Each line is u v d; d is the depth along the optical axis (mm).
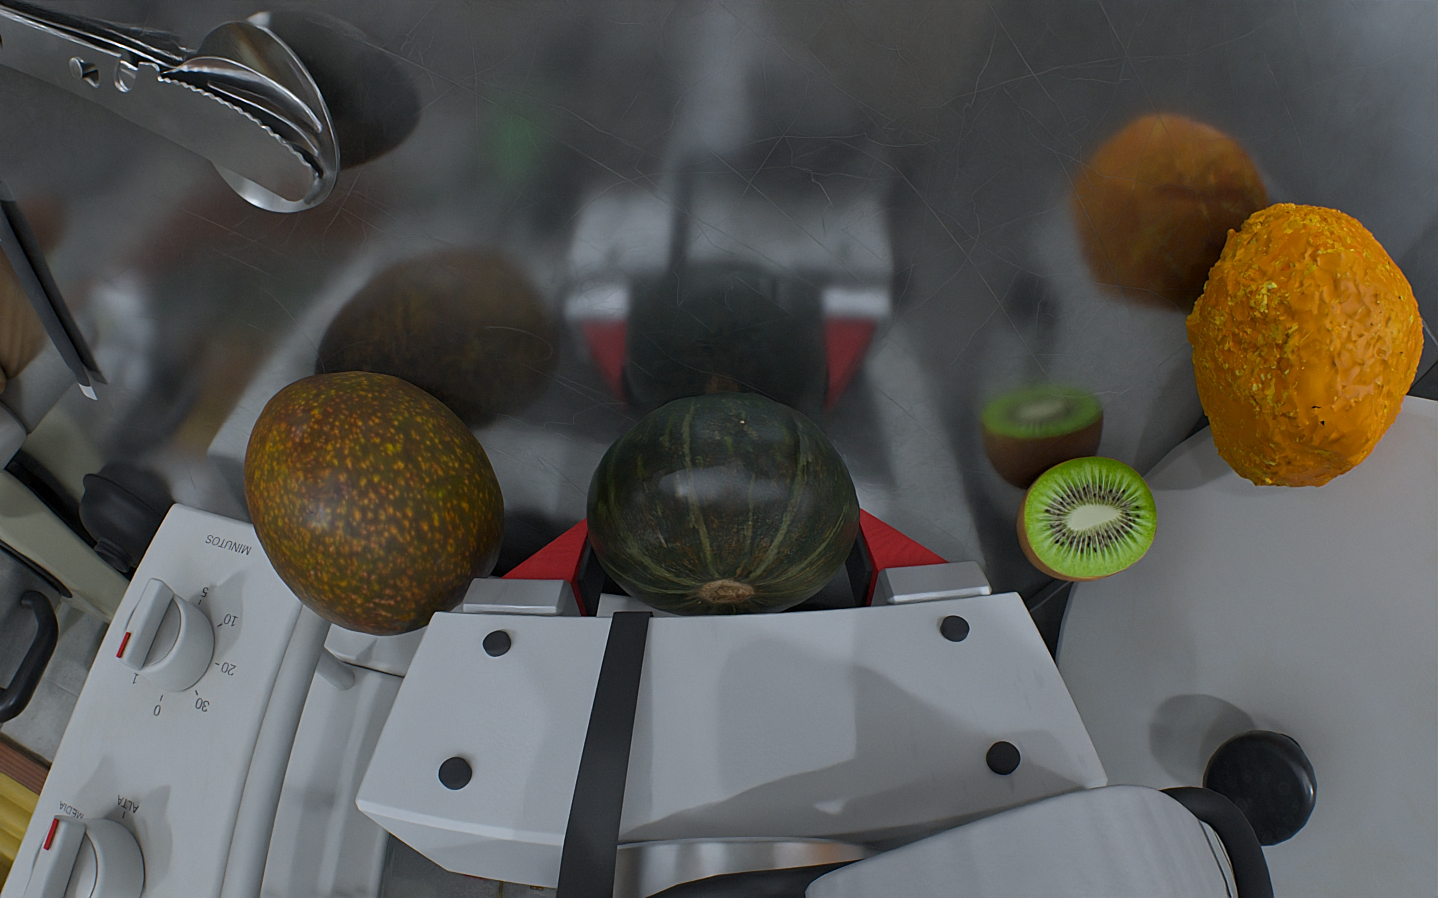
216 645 157
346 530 105
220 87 76
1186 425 160
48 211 84
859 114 95
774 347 144
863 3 77
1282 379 76
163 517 237
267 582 182
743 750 82
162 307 123
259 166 82
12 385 142
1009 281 123
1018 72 83
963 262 121
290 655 133
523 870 82
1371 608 82
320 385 120
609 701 86
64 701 335
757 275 127
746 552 115
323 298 128
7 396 148
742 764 80
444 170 104
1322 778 84
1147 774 156
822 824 70
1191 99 77
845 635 101
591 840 62
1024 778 71
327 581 105
